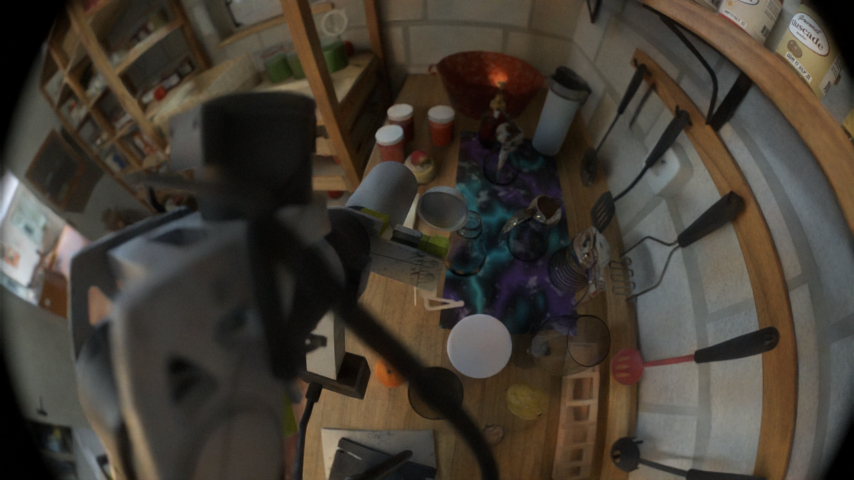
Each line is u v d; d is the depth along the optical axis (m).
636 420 0.309
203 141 0.051
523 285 0.494
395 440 0.363
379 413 0.394
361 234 0.171
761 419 0.075
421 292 0.450
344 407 0.397
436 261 0.184
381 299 0.489
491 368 0.362
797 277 0.081
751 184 0.148
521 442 0.364
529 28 0.649
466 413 0.063
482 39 0.724
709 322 0.214
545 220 0.390
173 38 0.503
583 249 0.372
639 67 0.291
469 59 0.749
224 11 0.550
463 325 0.391
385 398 0.407
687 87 0.230
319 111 0.547
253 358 0.051
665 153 0.286
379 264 0.189
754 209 0.137
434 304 0.484
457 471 0.344
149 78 0.637
